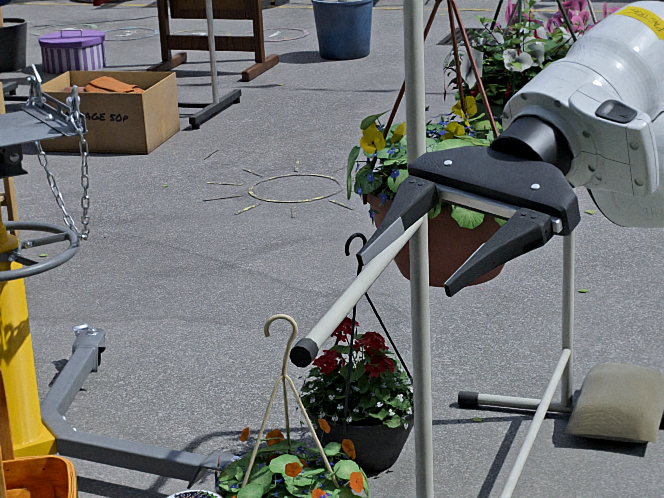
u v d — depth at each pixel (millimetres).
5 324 2871
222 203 4780
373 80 6420
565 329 3095
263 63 6659
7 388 2917
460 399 3230
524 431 3114
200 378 3454
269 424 3202
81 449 2950
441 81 6340
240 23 7905
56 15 8421
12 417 2939
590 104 1054
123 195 4918
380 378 2908
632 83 1094
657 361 3428
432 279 1947
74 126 2721
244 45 6651
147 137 5391
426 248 1828
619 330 3615
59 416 3063
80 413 3300
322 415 2875
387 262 1666
